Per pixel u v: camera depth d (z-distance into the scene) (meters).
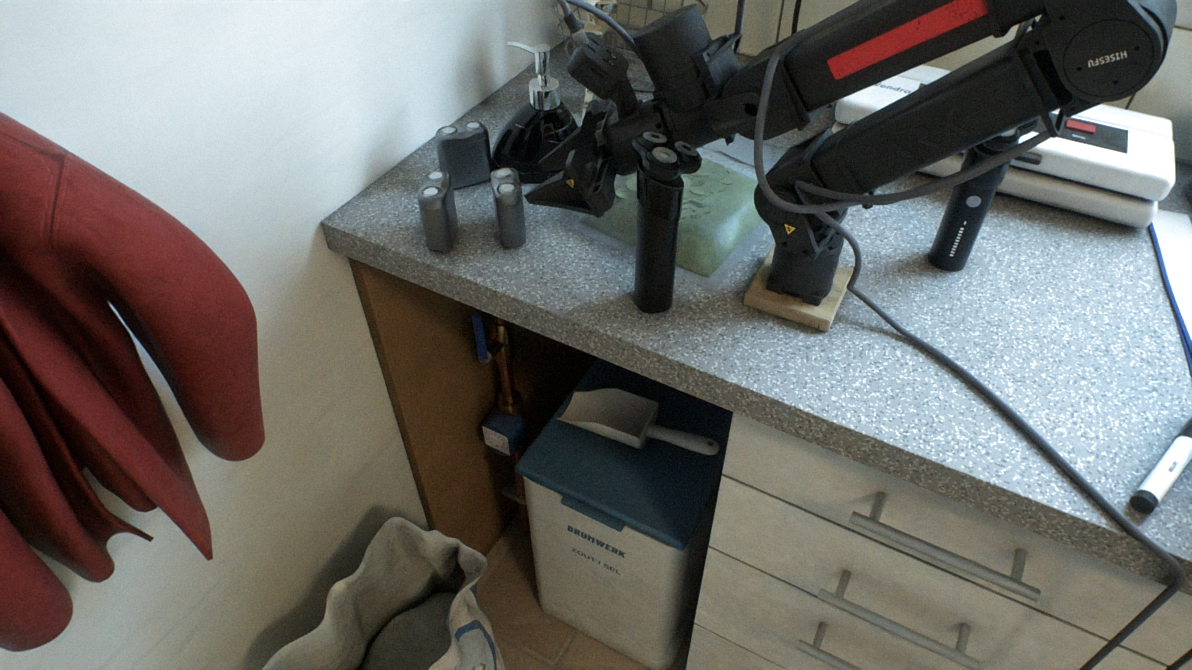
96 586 0.756
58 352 0.533
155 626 0.846
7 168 0.447
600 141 0.715
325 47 0.779
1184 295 0.779
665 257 0.709
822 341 0.733
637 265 0.729
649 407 1.197
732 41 0.666
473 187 0.902
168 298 0.543
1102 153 0.830
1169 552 0.581
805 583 0.912
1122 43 0.466
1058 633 0.753
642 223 0.688
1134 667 0.732
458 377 1.212
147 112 0.637
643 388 1.270
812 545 0.857
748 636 1.062
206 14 0.653
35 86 0.555
